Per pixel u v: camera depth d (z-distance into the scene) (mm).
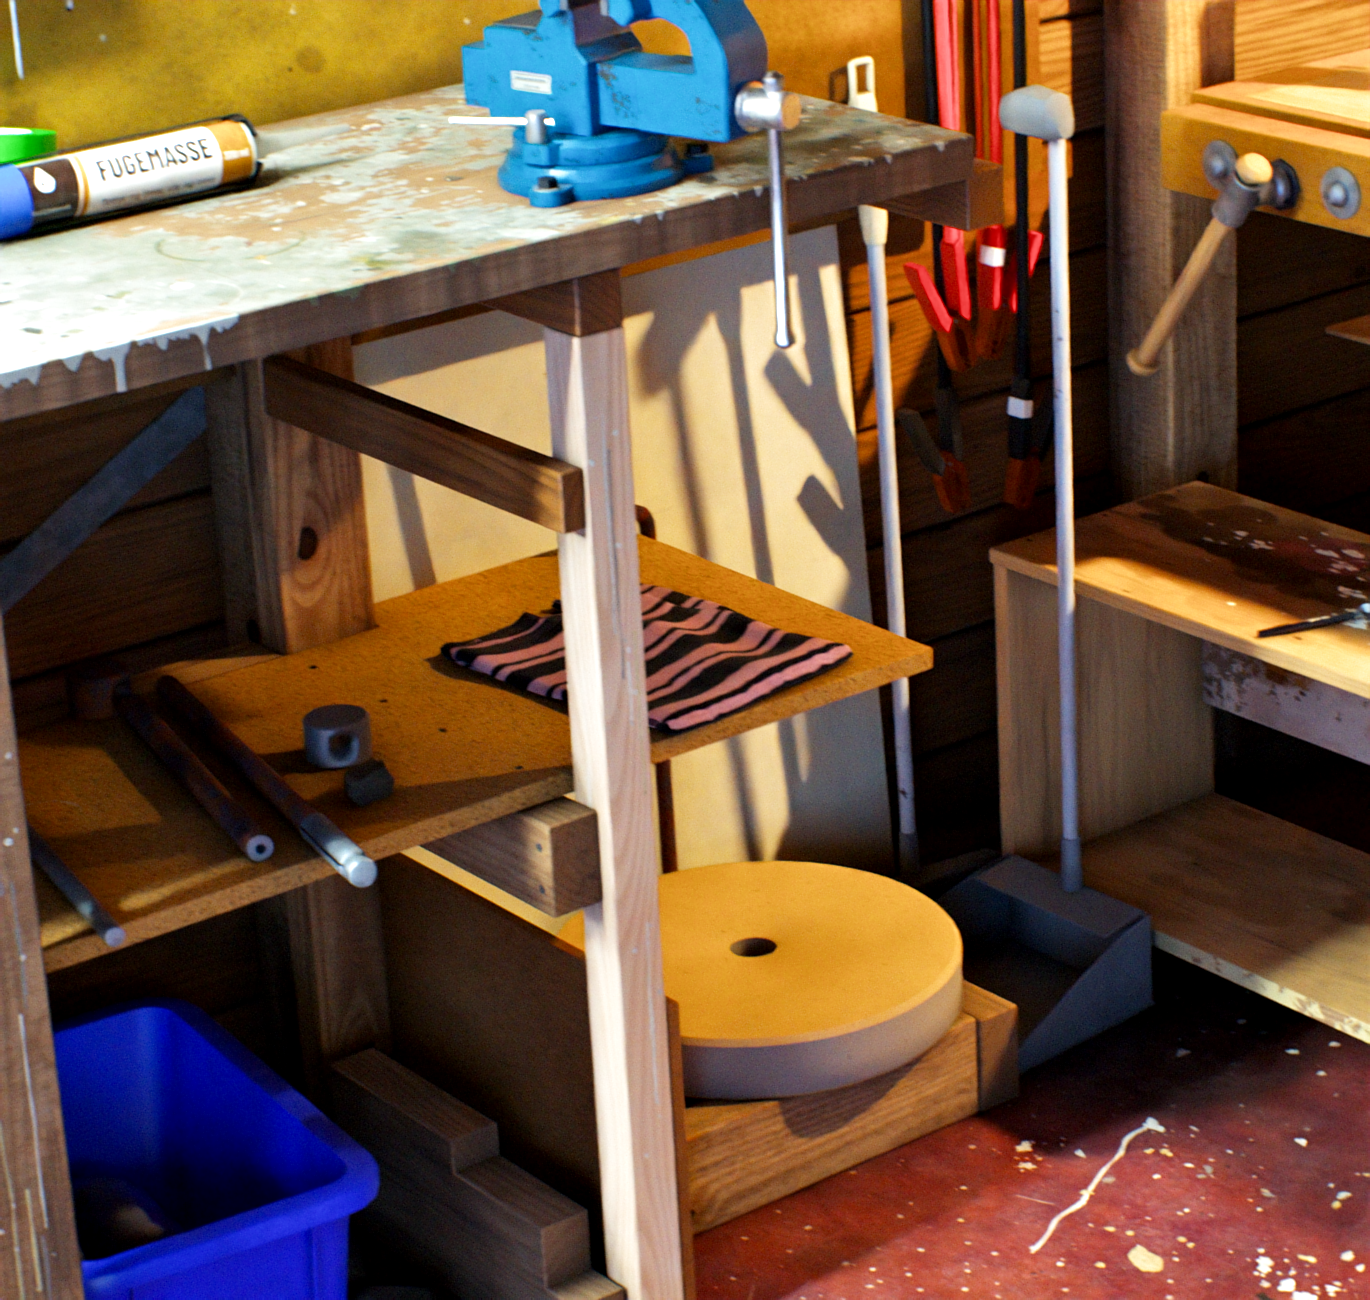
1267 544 3784
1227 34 3951
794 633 3274
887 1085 3505
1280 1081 3619
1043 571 3757
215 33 3197
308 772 3085
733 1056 3409
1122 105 3978
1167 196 3958
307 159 3121
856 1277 3321
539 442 3618
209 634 3471
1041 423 3848
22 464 3310
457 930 3366
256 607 3422
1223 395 4079
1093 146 4007
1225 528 3834
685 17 2875
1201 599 3651
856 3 3617
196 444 3414
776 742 3859
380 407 3109
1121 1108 3584
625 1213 3163
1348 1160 3471
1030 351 4023
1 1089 2740
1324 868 3883
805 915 3643
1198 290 4016
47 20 3098
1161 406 4046
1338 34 4194
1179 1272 3302
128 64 3153
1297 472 4327
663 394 3698
